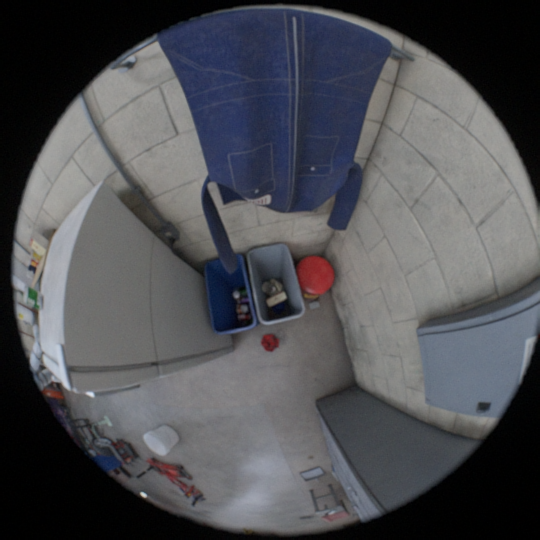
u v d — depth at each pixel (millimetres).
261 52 108
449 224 313
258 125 280
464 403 134
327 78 184
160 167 404
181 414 1114
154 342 448
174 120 277
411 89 158
